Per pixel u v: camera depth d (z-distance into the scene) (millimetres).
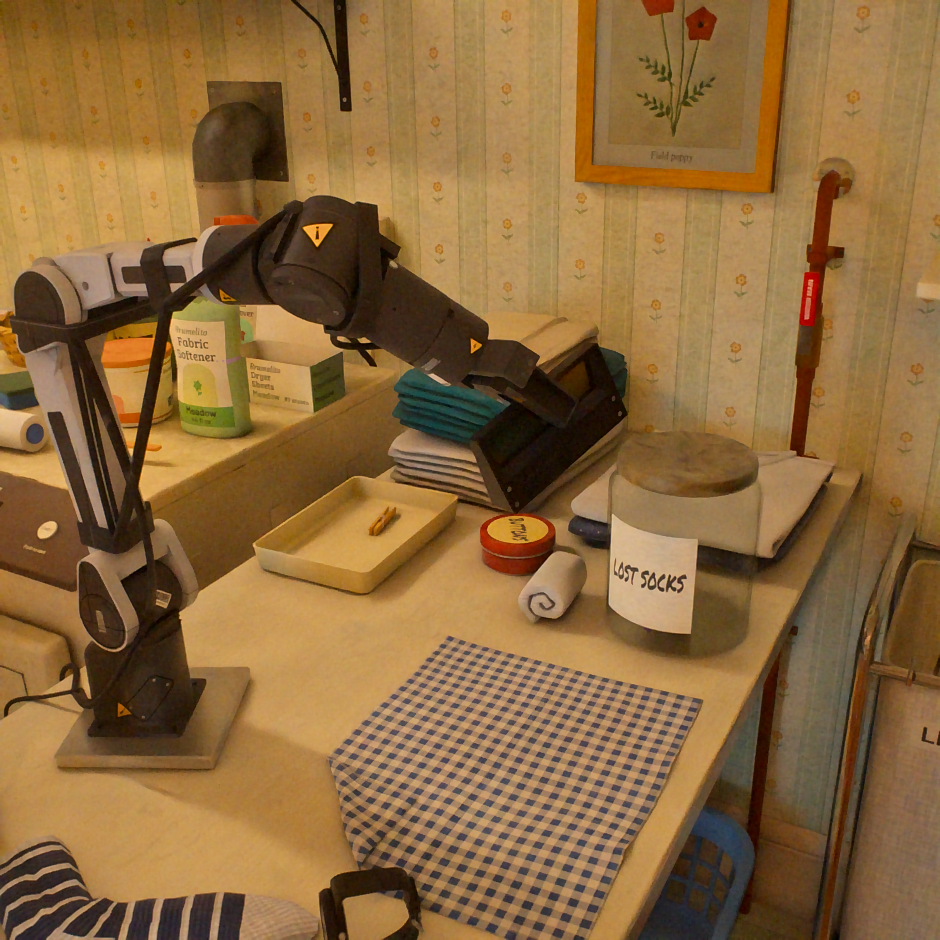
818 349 1475
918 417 1492
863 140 1398
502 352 730
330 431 1629
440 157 1711
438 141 1702
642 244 1598
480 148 1671
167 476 1369
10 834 874
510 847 853
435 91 1673
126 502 817
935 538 1541
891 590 1281
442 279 1791
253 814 894
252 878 826
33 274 808
